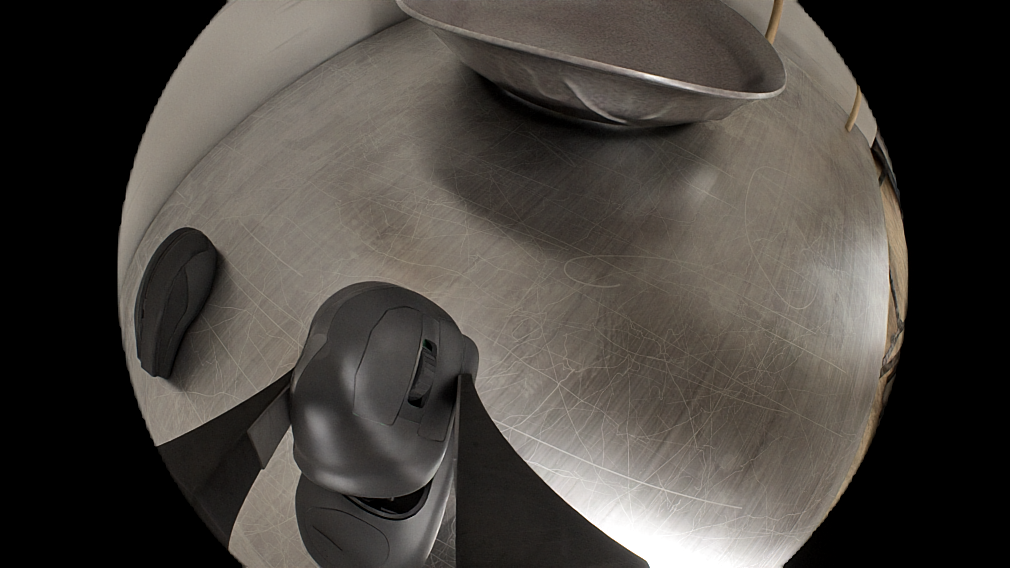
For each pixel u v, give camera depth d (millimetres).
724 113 180
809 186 223
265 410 86
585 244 188
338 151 215
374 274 177
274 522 116
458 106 235
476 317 168
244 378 148
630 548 121
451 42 179
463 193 200
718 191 210
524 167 210
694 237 192
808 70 630
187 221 191
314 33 252
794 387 153
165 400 132
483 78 251
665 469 138
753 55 211
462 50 181
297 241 184
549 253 184
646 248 188
